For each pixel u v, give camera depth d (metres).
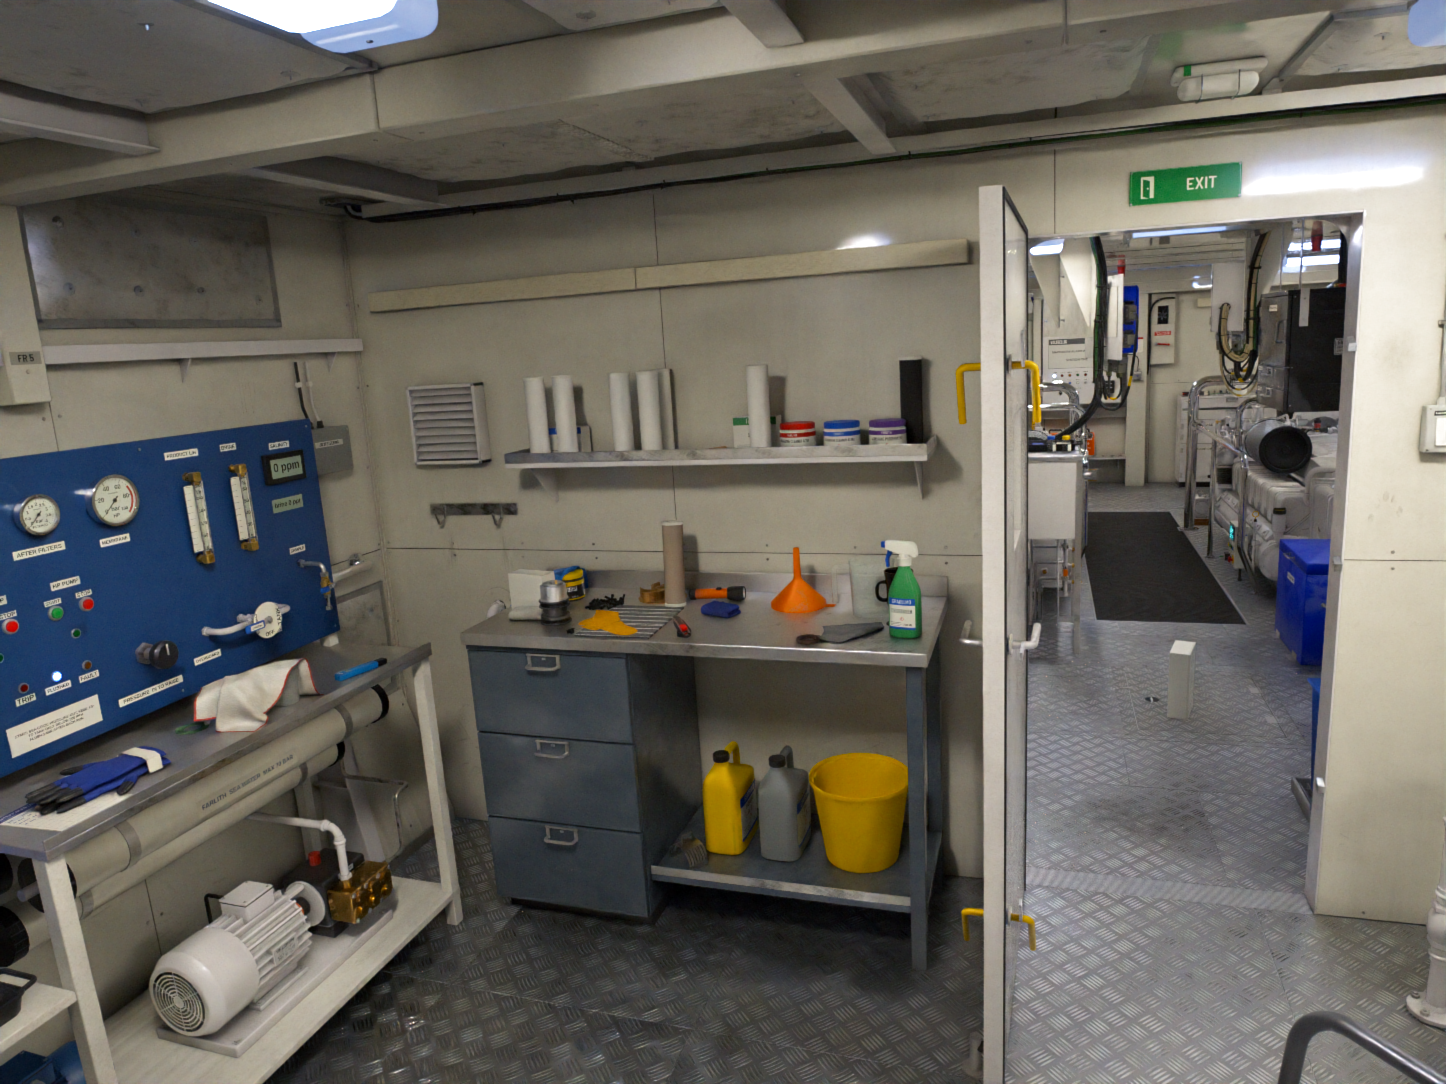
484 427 3.150
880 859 2.689
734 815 2.809
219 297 2.677
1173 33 1.696
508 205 2.828
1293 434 6.115
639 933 2.785
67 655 2.015
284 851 2.958
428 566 3.363
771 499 2.915
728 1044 2.315
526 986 2.575
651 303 2.904
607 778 2.694
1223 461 7.223
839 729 3.002
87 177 1.876
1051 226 2.513
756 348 2.831
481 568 3.295
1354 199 2.289
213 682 2.225
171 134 1.791
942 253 2.574
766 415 2.681
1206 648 4.889
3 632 1.886
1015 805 2.326
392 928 2.684
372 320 3.226
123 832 1.938
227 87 1.578
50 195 2.000
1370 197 2.277
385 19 1.157
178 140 1.789
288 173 2.113
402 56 1.579
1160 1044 2.221
